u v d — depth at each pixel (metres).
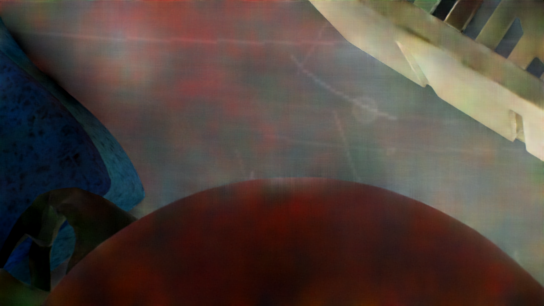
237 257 0.088
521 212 0.197
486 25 0.200
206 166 0.213
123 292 0.092
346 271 0.085
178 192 0.213
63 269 0.217
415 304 0.082
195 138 0.214
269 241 0.089
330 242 0.088
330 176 0.206
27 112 0.193
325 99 0.209
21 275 0.202
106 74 0.221
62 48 0.225
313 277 0.085
